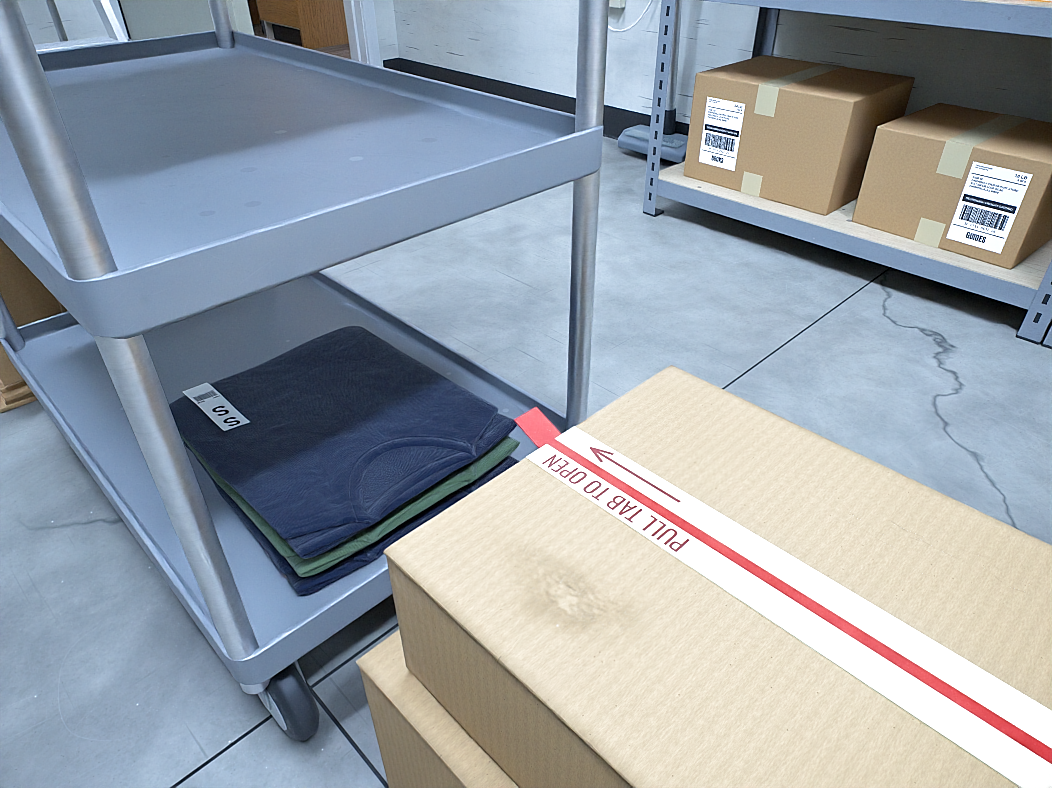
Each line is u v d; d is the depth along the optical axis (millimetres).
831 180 1518
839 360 1273
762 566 403
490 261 1618
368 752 703
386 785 681
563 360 1279
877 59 1723
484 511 442
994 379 1220
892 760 315
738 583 394
